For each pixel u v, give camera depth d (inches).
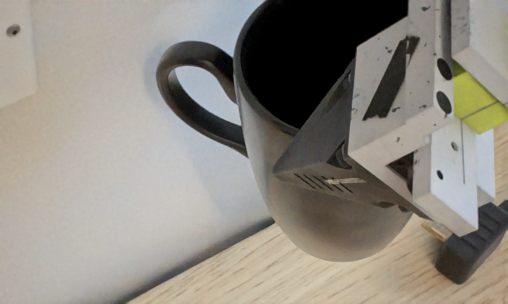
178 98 16.28
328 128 11.66
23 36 13.84
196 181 20.37
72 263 19.70
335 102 12.01
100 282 20.96
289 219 15.67
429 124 9.96
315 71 16.61
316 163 11.63
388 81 10.62
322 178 12.09
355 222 15.11
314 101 17.18
